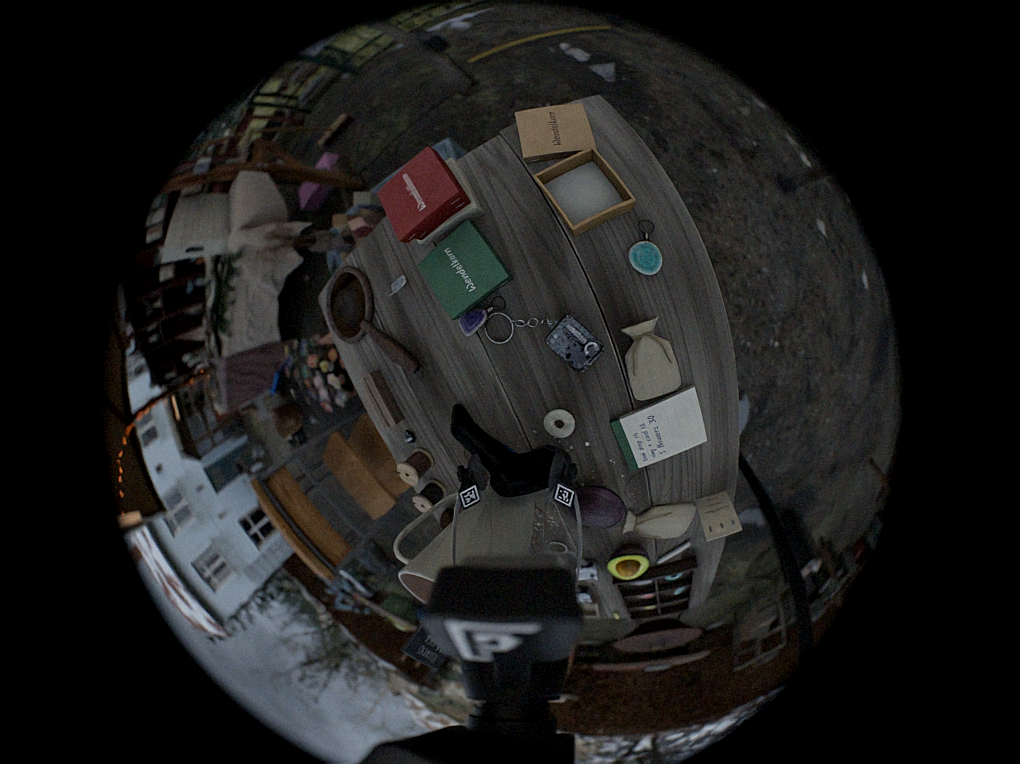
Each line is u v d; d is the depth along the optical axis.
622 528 0.319
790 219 0.308
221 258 0.442
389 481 1.403
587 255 0.208
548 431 0.292
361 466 1.053
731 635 1.229
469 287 0.227
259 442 3.691
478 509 0.279
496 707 0.050
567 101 0.486
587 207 0.179
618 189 0.157
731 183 0.411
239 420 4.674
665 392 0.225
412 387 0.349
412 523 0.277
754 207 0.407
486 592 0.063
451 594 0.062
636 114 0.421
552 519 0.358
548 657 0.060
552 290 0.234
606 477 0.297
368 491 1.136
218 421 2.883
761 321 0.607
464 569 0.073
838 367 0.386
